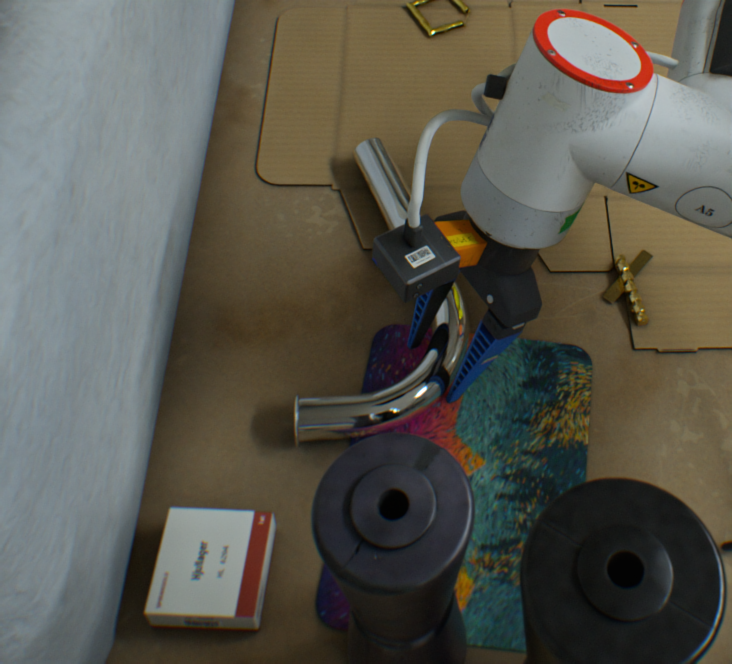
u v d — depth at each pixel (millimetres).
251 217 948
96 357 673
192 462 797
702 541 494
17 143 591
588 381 861
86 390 654
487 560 762
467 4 1148
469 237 728
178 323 874
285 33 1101
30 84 616
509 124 680
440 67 1083
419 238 699
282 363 856
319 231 943
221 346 862
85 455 653
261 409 829
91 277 663
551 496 796
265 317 882
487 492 794
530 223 705
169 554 724
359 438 816
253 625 712
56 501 603
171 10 862
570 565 483
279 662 710
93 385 668
